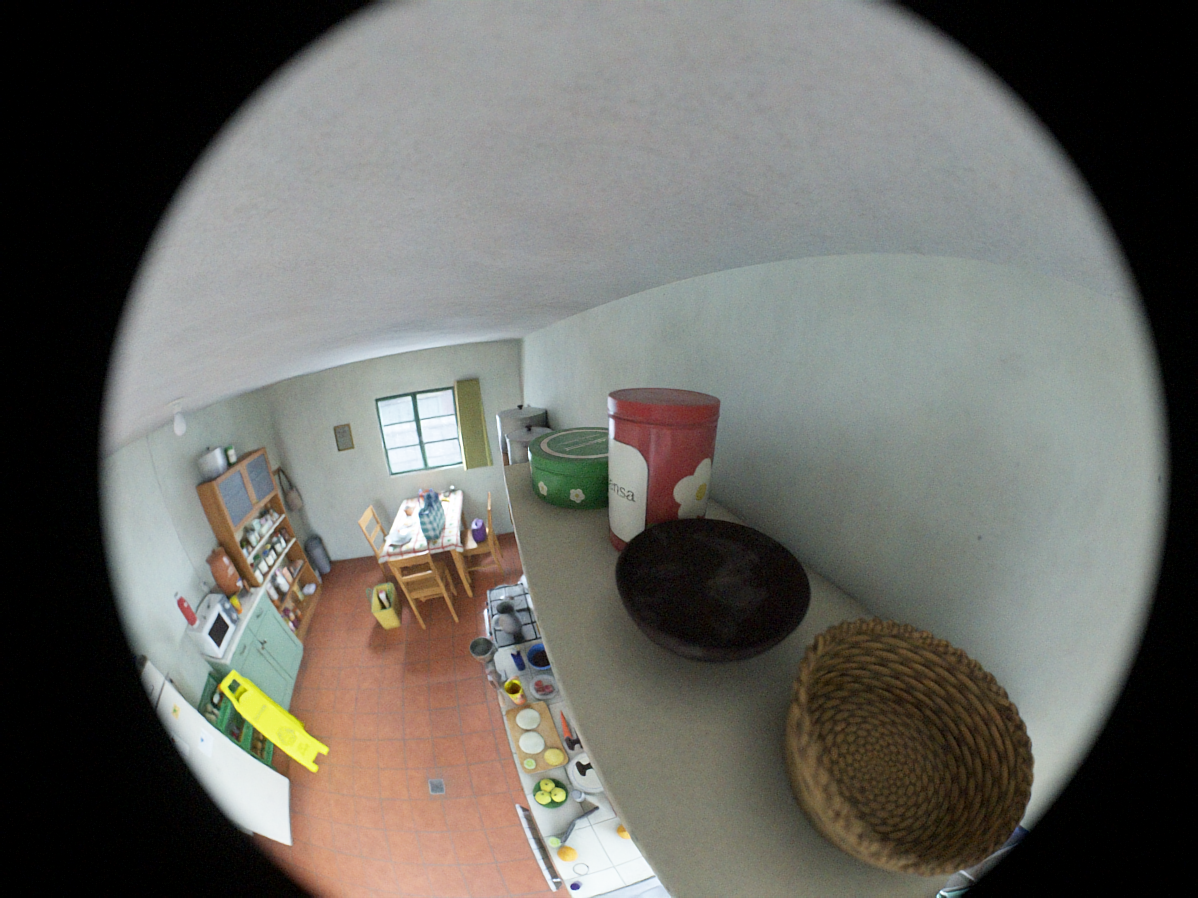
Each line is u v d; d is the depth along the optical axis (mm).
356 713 1165
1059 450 64
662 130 89
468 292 466
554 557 329
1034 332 67
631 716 165
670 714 166
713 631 228
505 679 1158
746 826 82
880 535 235
